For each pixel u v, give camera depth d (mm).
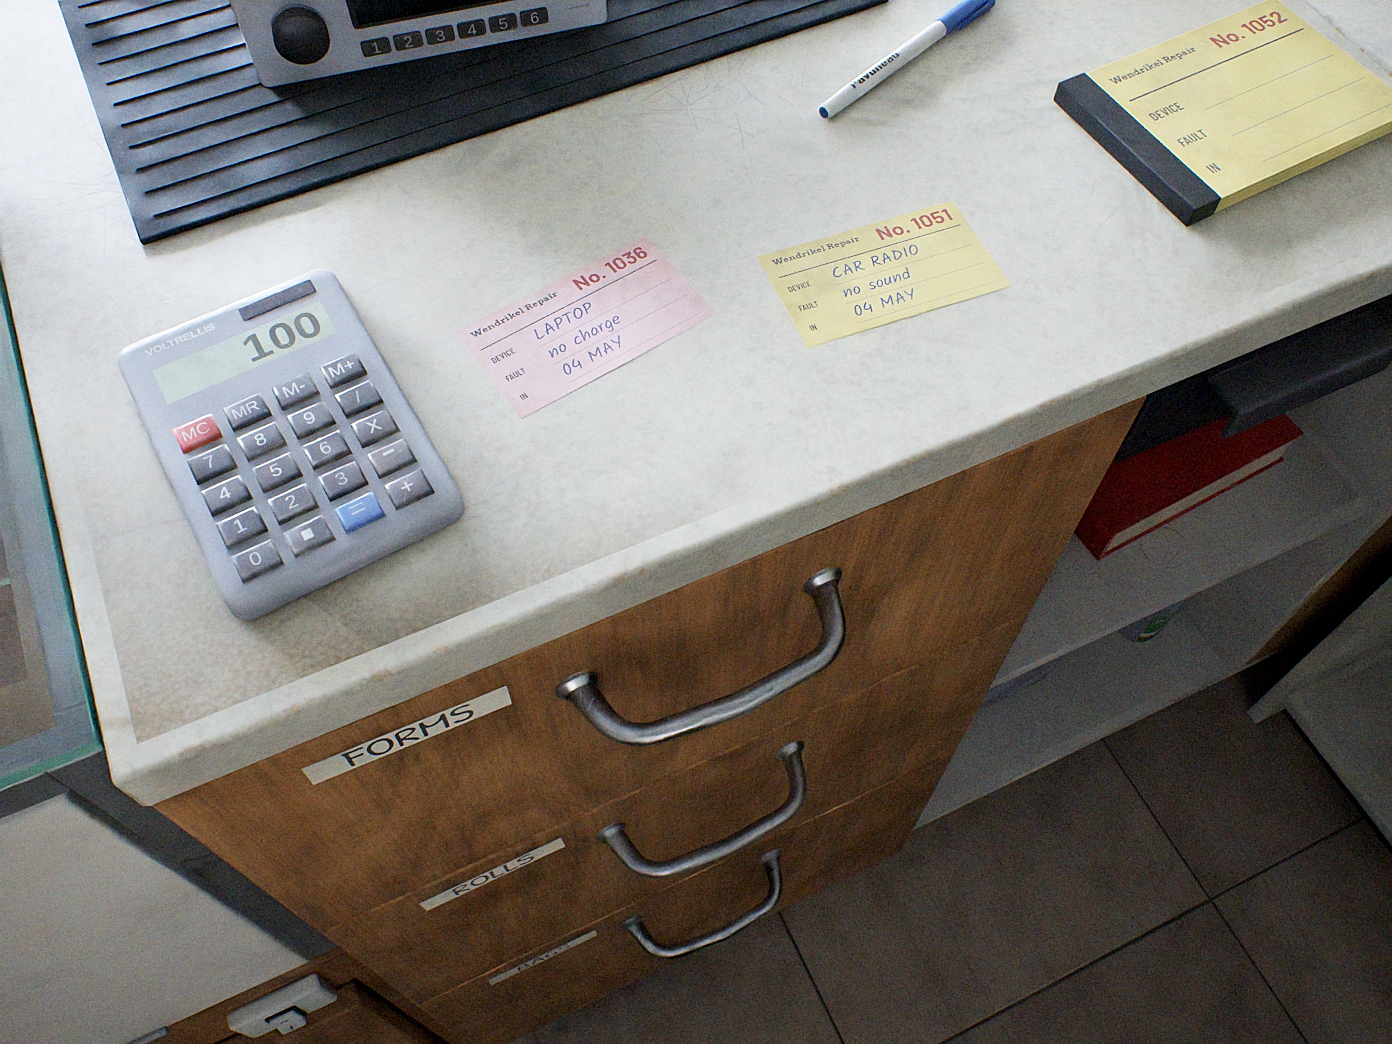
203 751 435
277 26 578
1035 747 1314
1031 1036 1259
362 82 619
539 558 475
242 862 534
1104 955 1304
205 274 554
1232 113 597
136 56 629
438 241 565
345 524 465
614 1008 1273
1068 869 1351
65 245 563
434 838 616
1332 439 1082
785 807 743
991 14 656
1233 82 609
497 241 565
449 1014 946
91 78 620
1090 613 1000
